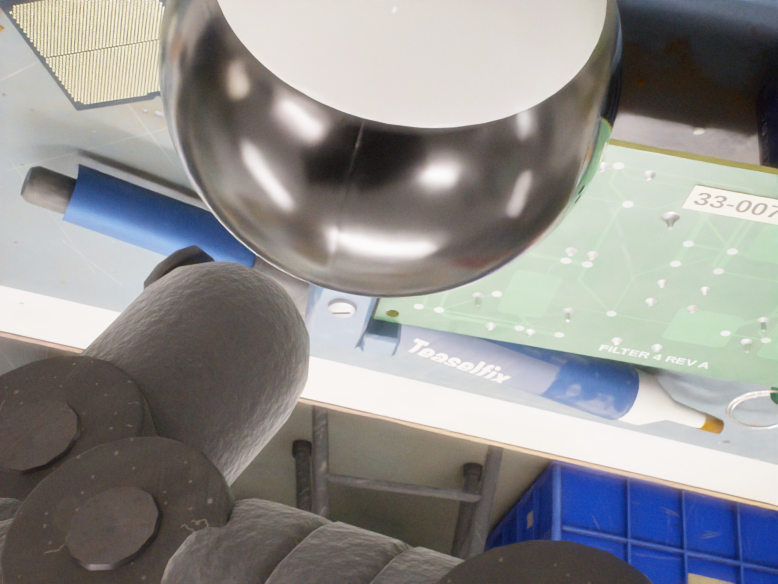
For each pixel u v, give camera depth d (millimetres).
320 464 1993
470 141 200
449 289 226
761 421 507
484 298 357
